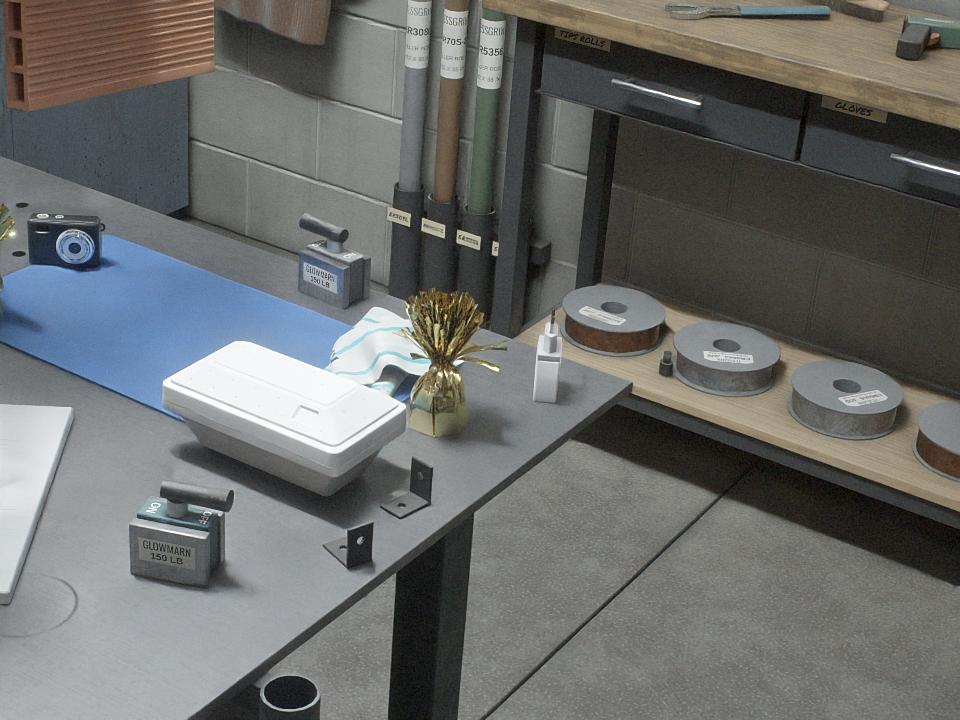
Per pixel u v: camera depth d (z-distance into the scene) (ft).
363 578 4.871
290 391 5.155
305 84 12.829
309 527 5.078
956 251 10.490
